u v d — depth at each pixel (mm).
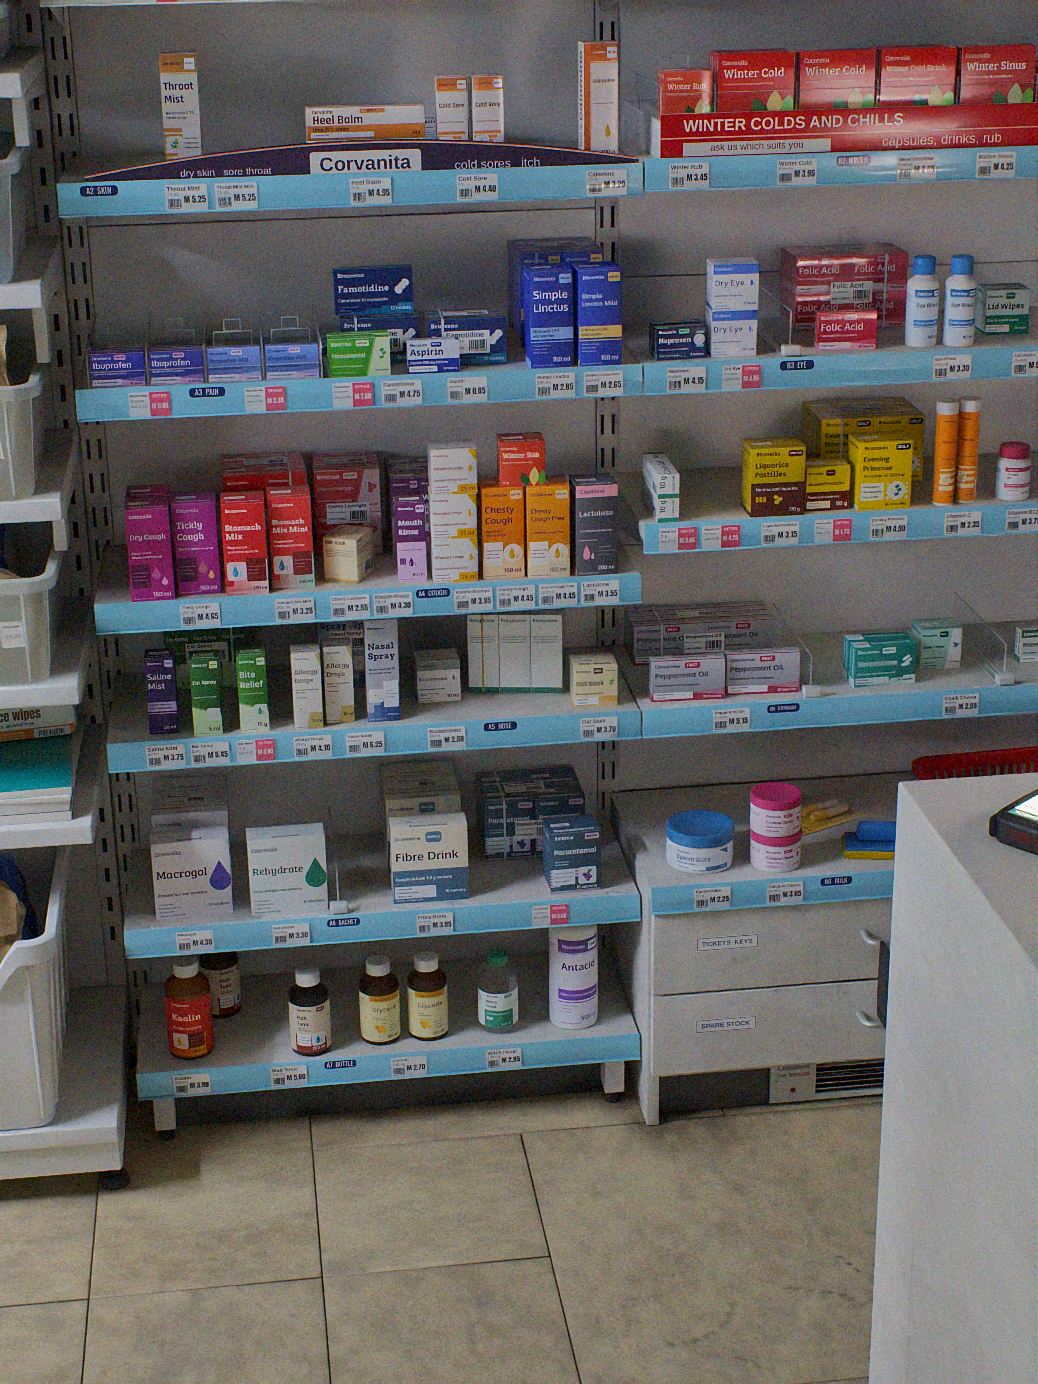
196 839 3116
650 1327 2838
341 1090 3310
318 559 3112
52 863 3328
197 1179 3168
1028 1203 1772
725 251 3162
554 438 3227
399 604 2981
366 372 2882
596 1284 2924
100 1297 2916
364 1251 3001
